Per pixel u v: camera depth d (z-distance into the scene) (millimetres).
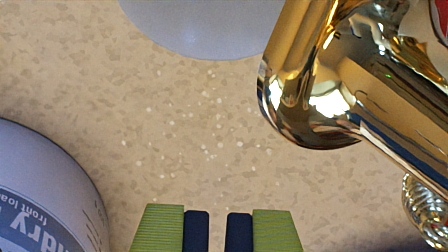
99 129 437
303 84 228
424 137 214
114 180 448
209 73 425
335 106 229
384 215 455
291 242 96
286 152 441
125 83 428
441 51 222
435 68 217
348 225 457
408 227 457
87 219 424
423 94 214
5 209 388
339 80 226
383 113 221
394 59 220
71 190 425
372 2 225
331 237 460
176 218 98
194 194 450
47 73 426
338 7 221
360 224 457
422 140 214
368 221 456
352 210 454
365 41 223
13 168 409
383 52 222
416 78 216
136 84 428
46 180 415
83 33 418
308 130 237
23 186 404
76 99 431
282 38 225
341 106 228
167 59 423
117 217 456
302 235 459
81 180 436
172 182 448
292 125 235
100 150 441
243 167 445
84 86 428
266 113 235
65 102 431
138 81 427
